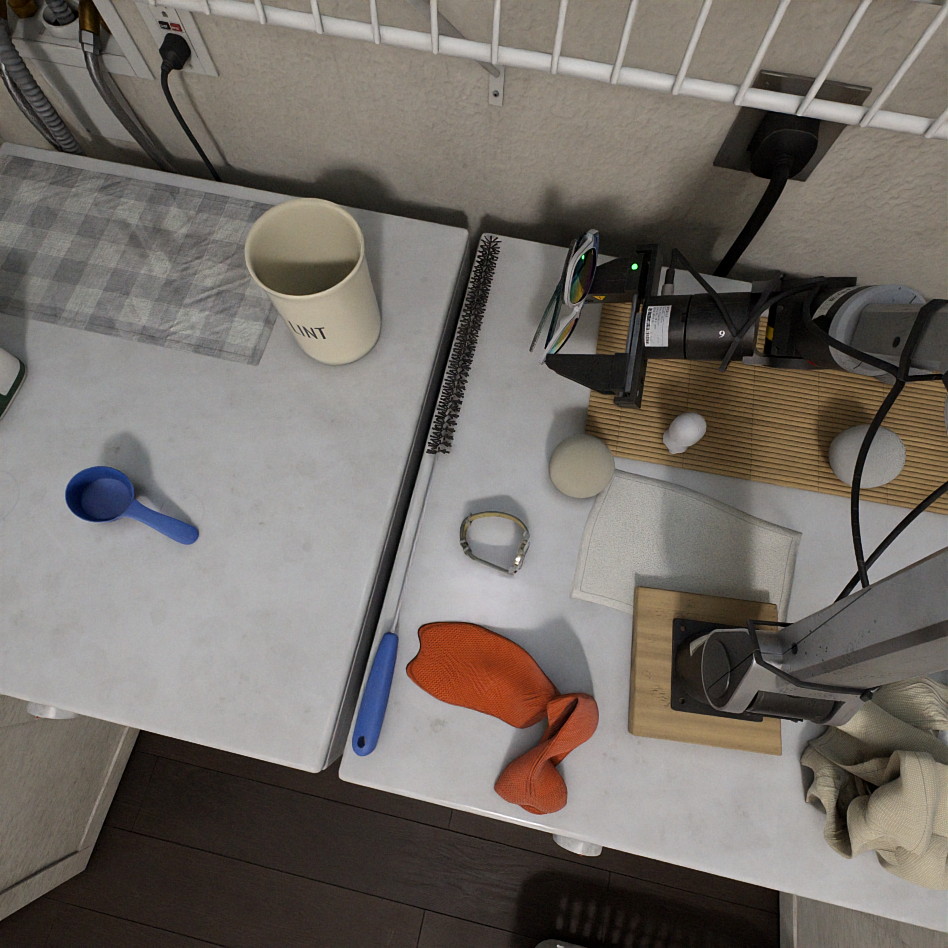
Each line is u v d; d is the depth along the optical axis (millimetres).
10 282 683
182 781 1395
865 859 508
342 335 591
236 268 691
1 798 1023
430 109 685
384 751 532
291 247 589
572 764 530
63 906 1315
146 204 719
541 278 692
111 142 865
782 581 582
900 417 635
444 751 532
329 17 224
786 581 582
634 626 560
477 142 716
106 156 898
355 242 572
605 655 559
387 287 686
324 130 752
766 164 607
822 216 706
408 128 719
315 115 732
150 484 609
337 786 1394
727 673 403
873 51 522
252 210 718
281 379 648
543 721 541
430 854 1352
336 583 579
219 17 633
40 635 561
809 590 580
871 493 608
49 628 563
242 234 706
